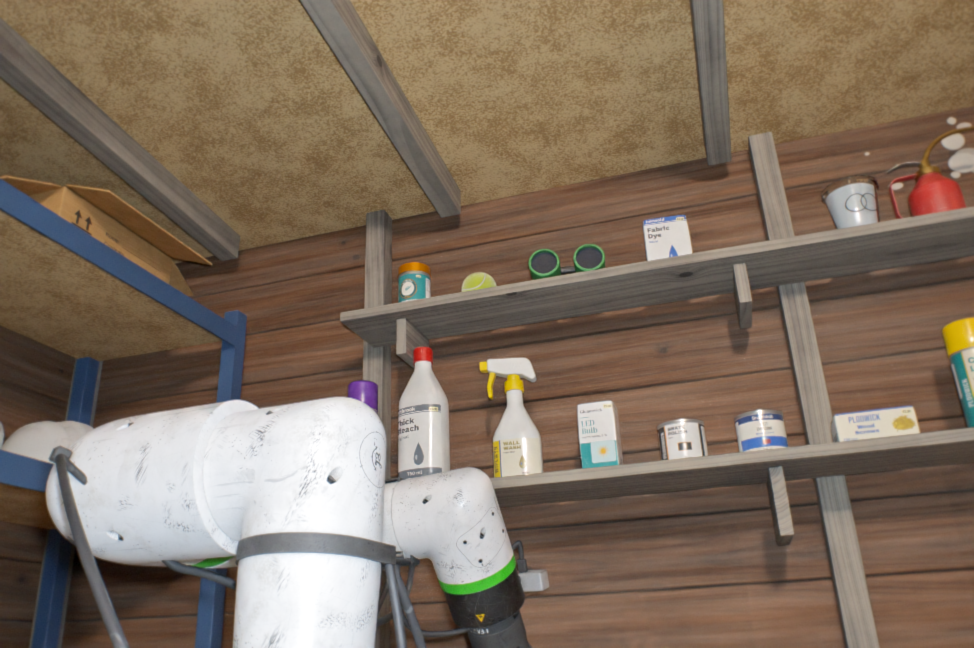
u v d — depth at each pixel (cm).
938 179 124.9
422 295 148.7
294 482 55.9
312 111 143.0
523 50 130.6
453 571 98.3
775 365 138.2
